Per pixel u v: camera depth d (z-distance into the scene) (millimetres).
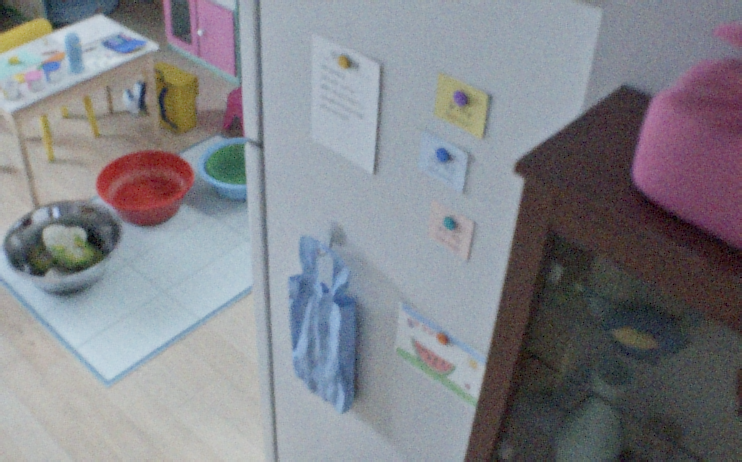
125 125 3853
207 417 2594
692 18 758
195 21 4128
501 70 1130
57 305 2931
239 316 2941
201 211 3378
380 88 1313
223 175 3565
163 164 3460
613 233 688
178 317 2919
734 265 624
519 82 1119
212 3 3971
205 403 2637
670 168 648
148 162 3460
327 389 1814
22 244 3050
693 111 625
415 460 1768
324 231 1603
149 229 3278
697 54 772
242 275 3100
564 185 696
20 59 3312
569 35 1027
